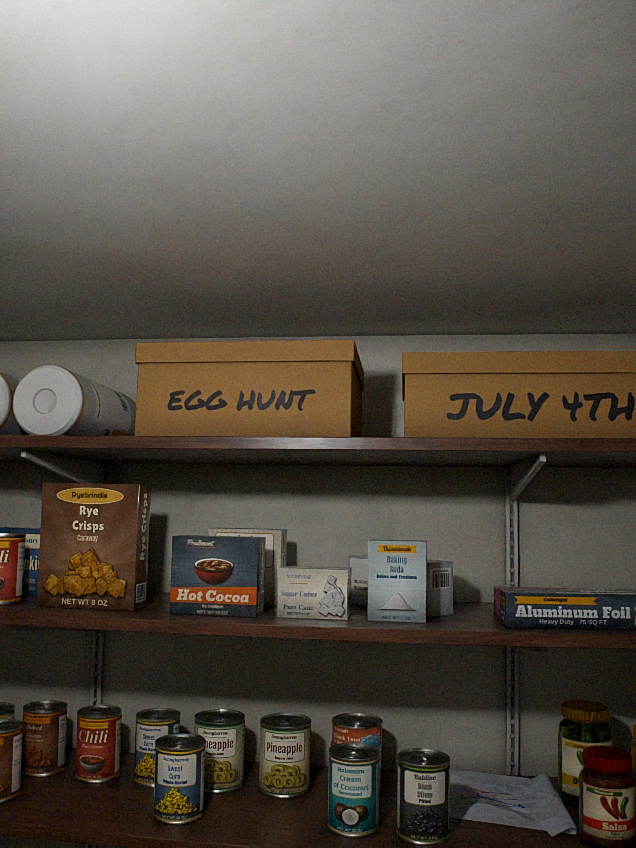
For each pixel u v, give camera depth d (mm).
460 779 1247
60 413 1131
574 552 1320
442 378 1070
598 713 1137
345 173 738
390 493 1375
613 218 831
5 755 1105
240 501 1408
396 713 1323
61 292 1162
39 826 1019
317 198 799
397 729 1319
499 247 934
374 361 1411
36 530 1299
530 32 509
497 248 938
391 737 1319
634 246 916
